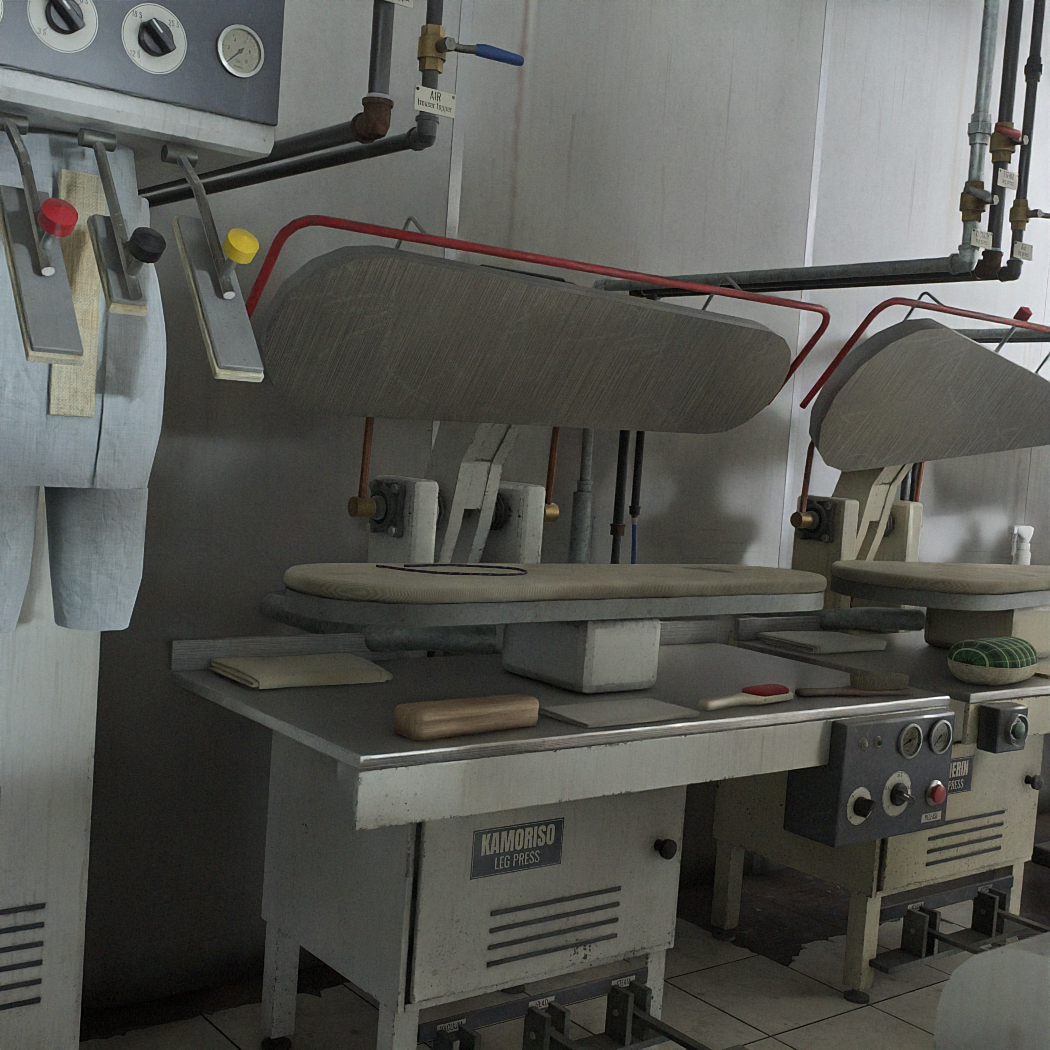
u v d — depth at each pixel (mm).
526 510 2693
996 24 2425
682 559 3632
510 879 2350
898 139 4015
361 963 2339
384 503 2556
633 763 2039
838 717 2331
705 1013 2944
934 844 3123
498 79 3116
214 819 2855
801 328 3831
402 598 1972
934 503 4298
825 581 2605
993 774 3245
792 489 3877
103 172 1598
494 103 3116
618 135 3353
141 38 1605
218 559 2803
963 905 3798
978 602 2791
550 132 3223
